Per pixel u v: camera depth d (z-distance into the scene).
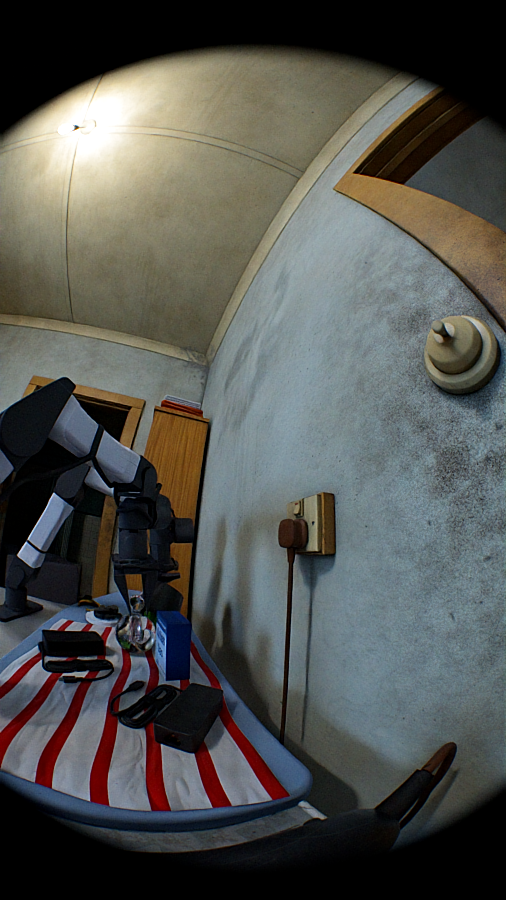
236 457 0.761
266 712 0.295
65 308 1.388
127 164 0.500
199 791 0.056
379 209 0.259
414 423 0.222
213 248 1.140
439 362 0.168
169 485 1.081
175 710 0.149
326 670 0.232
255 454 0.618
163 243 1.068
